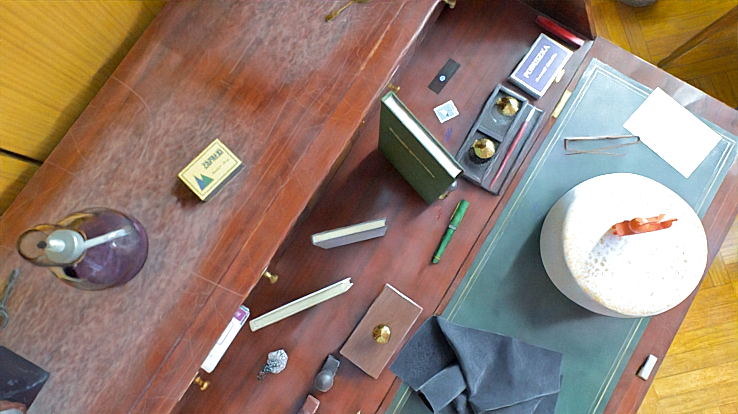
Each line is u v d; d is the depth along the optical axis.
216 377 0.693
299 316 0.707
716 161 0.750
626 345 0.703
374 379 0.692
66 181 0.415
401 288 0.714
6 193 0.431
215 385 0.691
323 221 0.731
